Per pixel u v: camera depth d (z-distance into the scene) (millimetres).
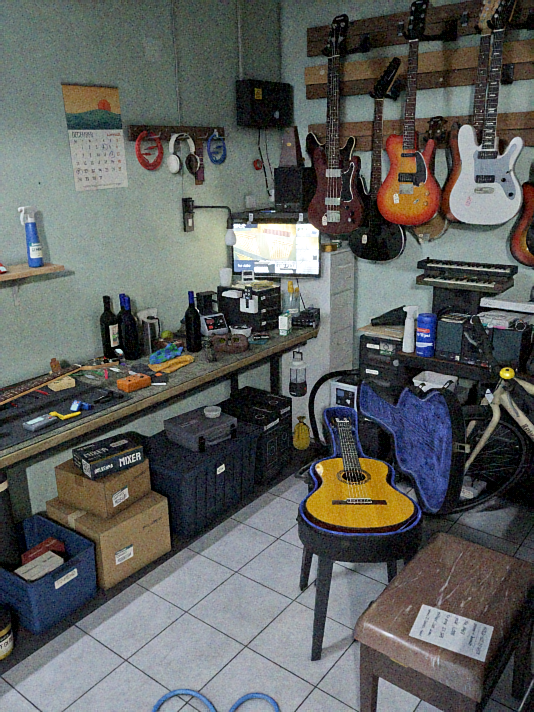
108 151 2905
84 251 2894
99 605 2549
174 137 3092
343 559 2015
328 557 2030
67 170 2756
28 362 2764
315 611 2205
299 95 3741
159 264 3271
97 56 2780
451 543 2060
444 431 2093
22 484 2847
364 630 1731
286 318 3298
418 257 3540
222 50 3370
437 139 3162
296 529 3027
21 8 2482
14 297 2656
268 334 3239
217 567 2765
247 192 3725
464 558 1984
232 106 3502
